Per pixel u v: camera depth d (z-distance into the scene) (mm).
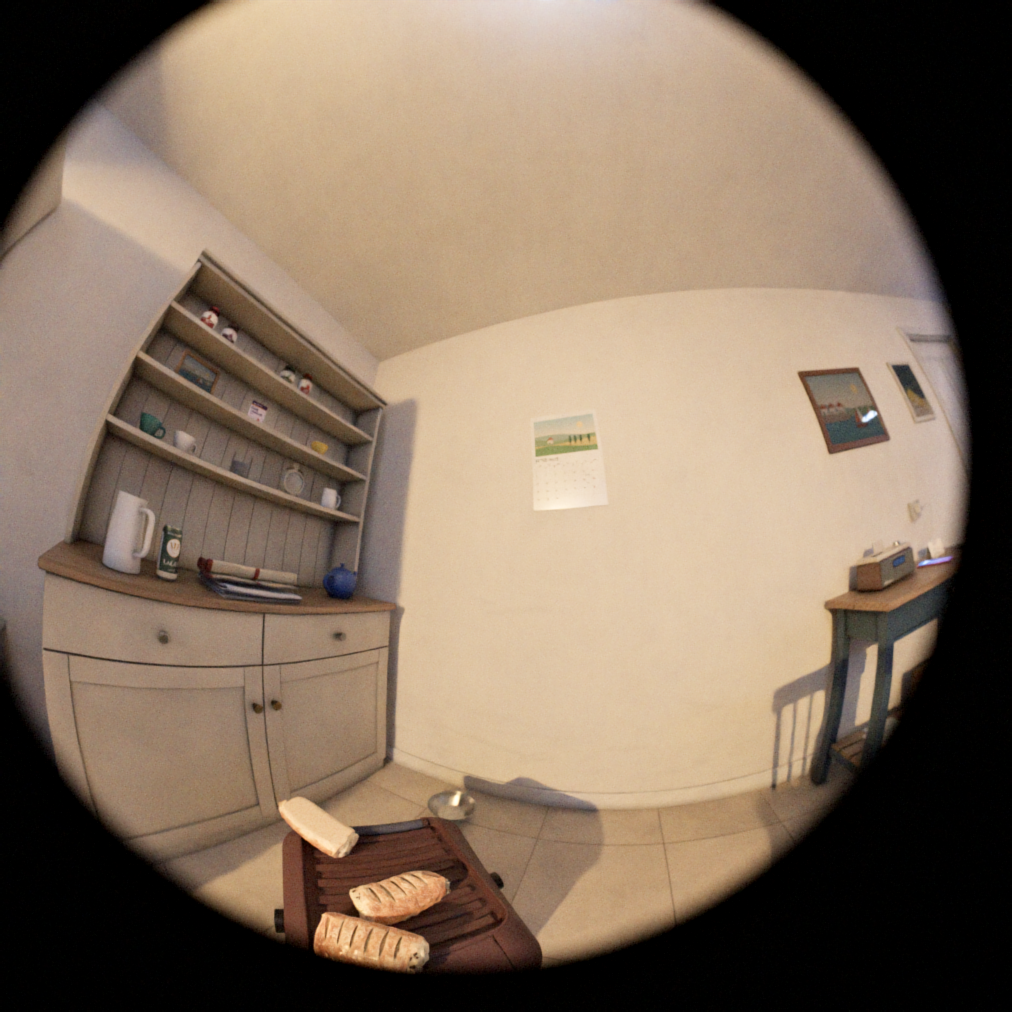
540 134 616
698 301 1077
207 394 722
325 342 1510
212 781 247
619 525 956
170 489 682
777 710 341
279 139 550
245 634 551
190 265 712
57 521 268
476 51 325
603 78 341
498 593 1060
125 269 439
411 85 449
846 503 449
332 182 800
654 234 902
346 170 759
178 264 657
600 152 630
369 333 1710
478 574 1125
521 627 969
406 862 157
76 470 355
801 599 475
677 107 334
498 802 613
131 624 279
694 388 977
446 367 1649
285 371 1082
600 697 731
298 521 1215
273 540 1073
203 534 781
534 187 838
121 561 328
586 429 1145
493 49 314
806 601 457
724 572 700
